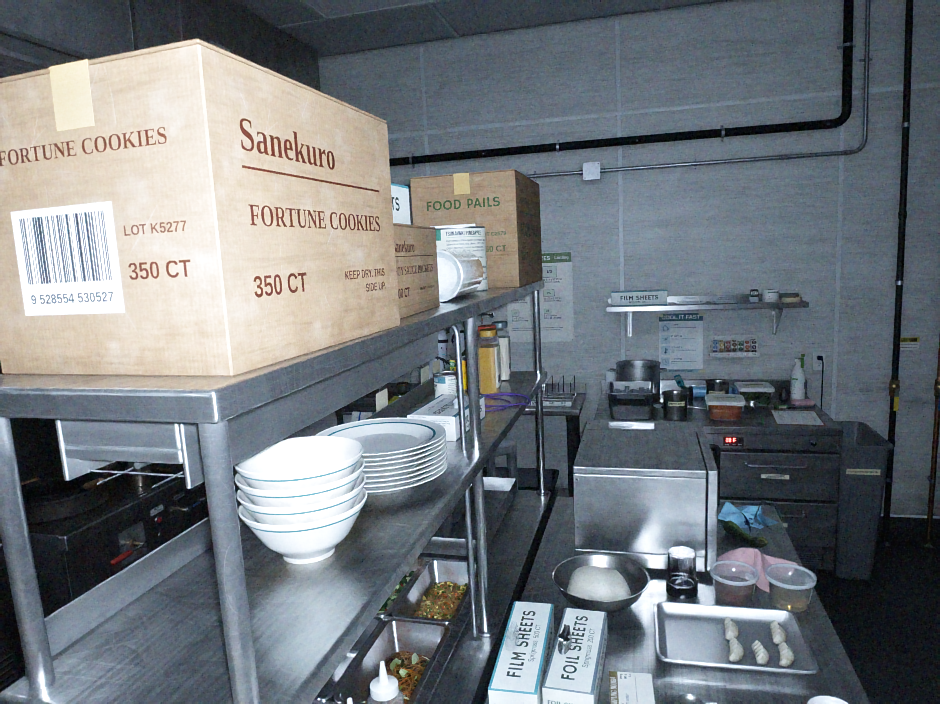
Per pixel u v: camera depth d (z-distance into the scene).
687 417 3.419
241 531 1.079
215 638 0.768
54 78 0.600
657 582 1.753
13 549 0.658
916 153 3.457
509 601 1.698
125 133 0.586
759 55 3.578
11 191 0.638
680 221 3.830
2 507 0.650
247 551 1.002
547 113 3.926
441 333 3.600
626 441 2.013
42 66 2.164
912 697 2.482
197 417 0.546
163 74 0.564
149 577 0.900
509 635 1.400
